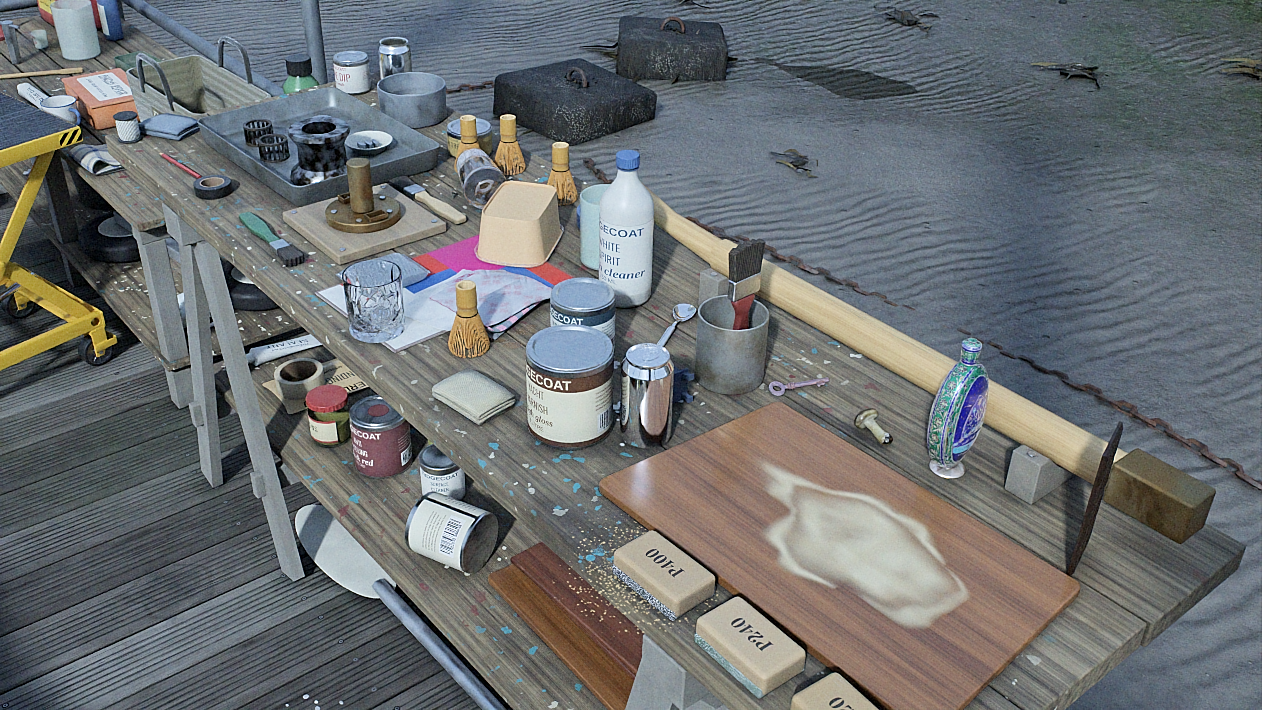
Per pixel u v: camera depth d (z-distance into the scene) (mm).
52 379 3072
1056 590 1326
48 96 3319
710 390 1664
